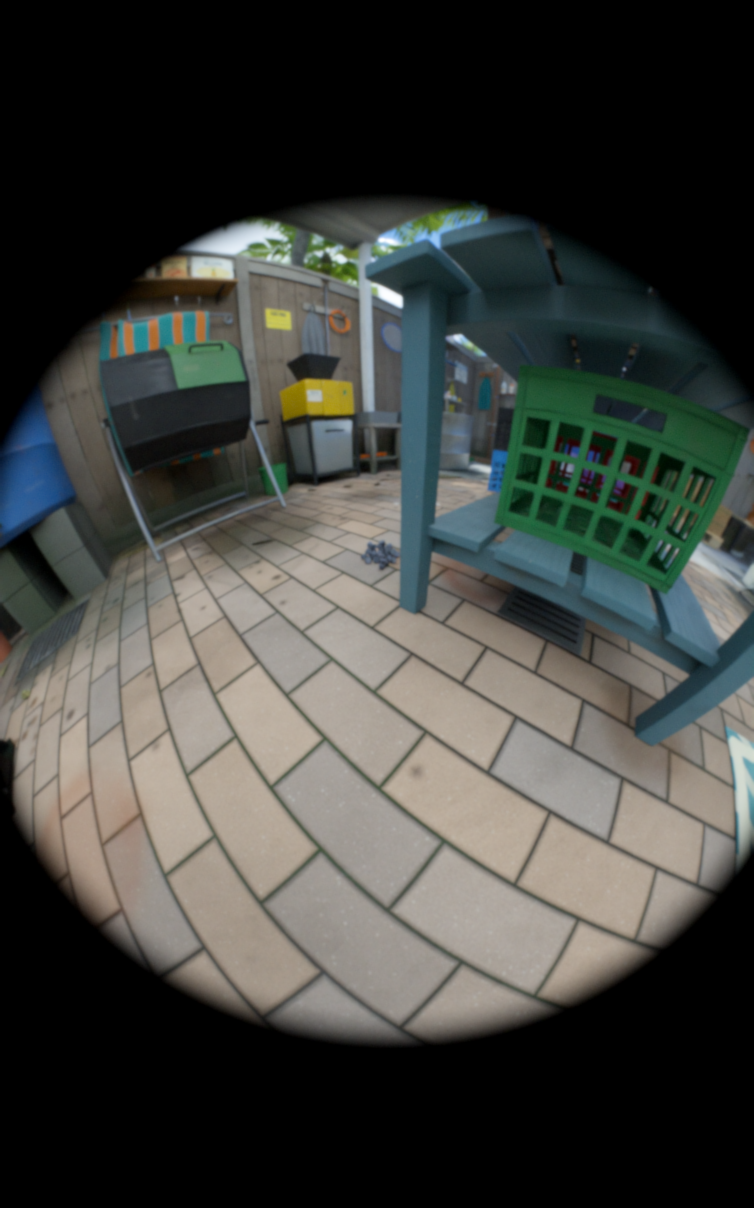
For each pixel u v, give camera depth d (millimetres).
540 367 199
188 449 737
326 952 110
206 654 406
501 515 380
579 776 239
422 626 464
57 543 454
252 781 248
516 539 344
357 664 397
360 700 347
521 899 144
